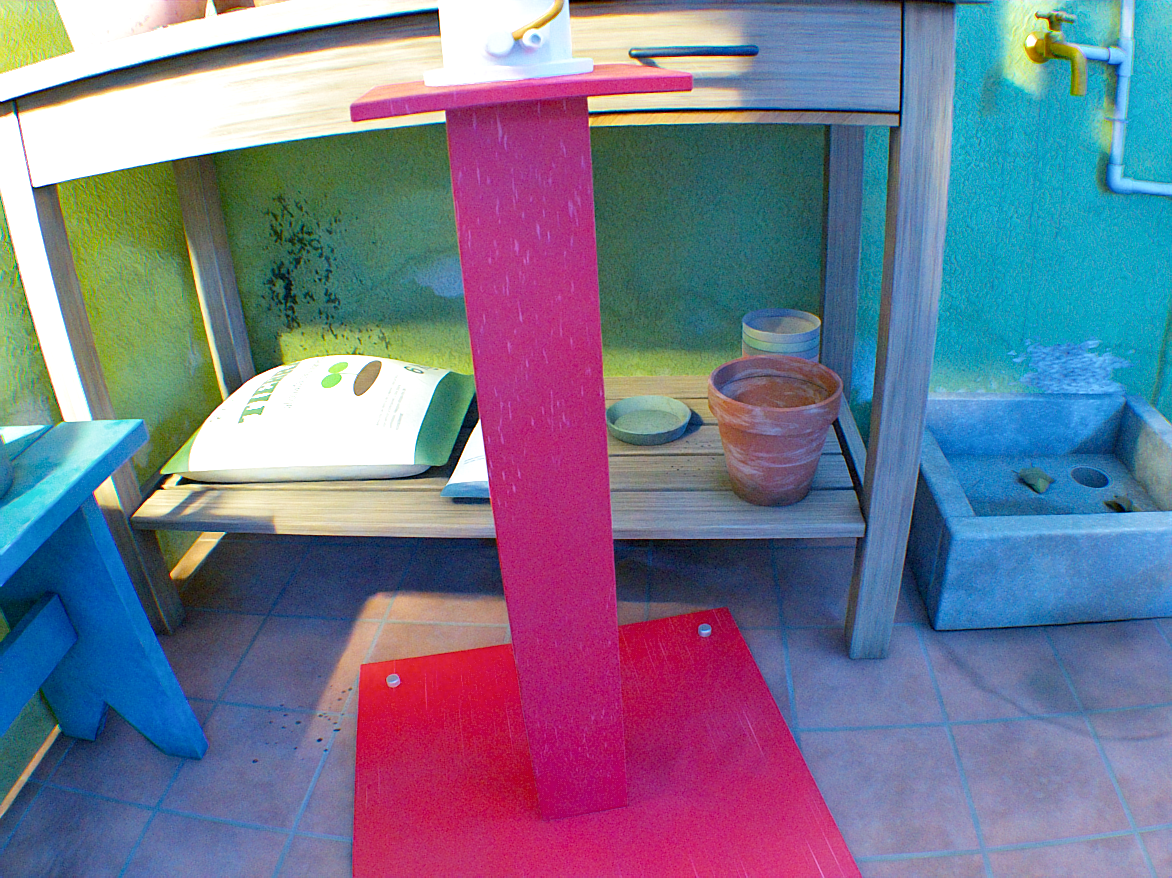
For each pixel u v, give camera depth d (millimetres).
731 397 1092
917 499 1241
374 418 1153
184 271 1396
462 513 1082
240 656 1165
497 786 936
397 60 787
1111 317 1359
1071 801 848
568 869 829
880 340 927
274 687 1106
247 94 810
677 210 1350
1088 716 960
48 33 956
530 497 691
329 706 1074
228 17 739
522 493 687
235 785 945
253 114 821
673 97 783
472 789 932
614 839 862
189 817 895
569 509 704
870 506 992
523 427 660
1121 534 1037
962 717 991
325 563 1373
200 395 1467
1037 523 1067
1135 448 1359
